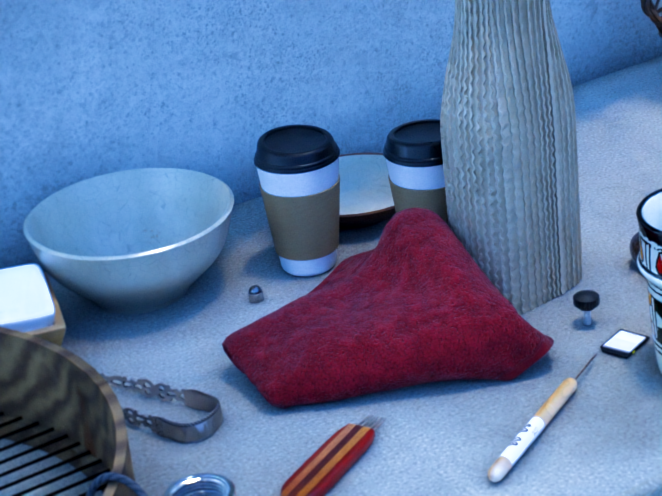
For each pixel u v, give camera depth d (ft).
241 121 4.931
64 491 3.643
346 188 4.867
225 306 4.338
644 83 5.468
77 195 4.541
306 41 4.983
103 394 3.482
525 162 4.050
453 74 4.046
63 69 4.570
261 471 3.650
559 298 4.231
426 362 3.840
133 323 4.296
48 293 4.133
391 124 5.240
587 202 4.711
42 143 4.593
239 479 3.630
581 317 4.136
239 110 4.917
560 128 4.104
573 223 4.229
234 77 4.878
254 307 4.320
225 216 4.290
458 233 4.175
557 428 3.706
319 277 4.439
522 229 4.102
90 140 4.672
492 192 4.047
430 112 5.314
